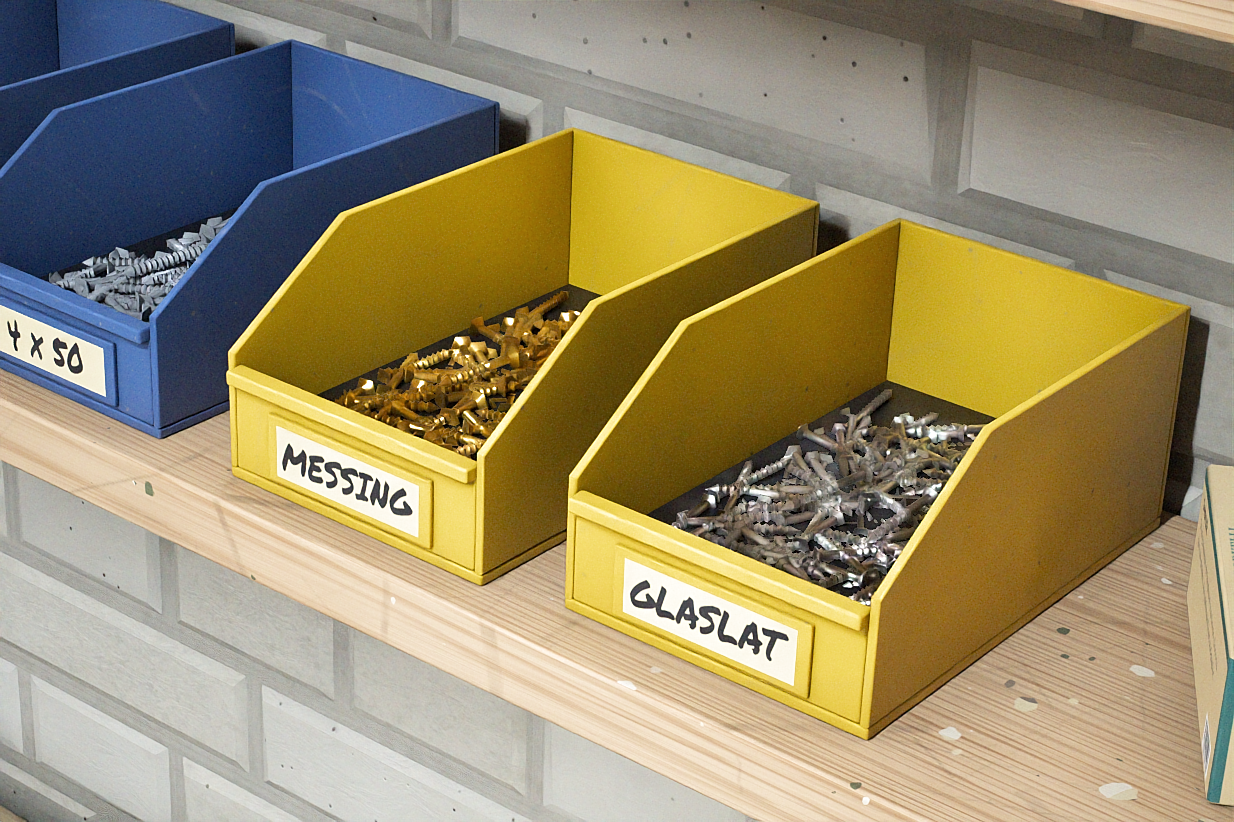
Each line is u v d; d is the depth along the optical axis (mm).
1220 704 652
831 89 846
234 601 1140
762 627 690
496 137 918
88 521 1191
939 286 821
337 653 1110
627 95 906
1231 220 768
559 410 754
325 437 770
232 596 1140
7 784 1311
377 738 1112
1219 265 777
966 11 807
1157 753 683
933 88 823
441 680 1067
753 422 788
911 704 697
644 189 878
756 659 696
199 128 943
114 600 1204
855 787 664
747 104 871
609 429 728
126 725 1231
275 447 786
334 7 984
